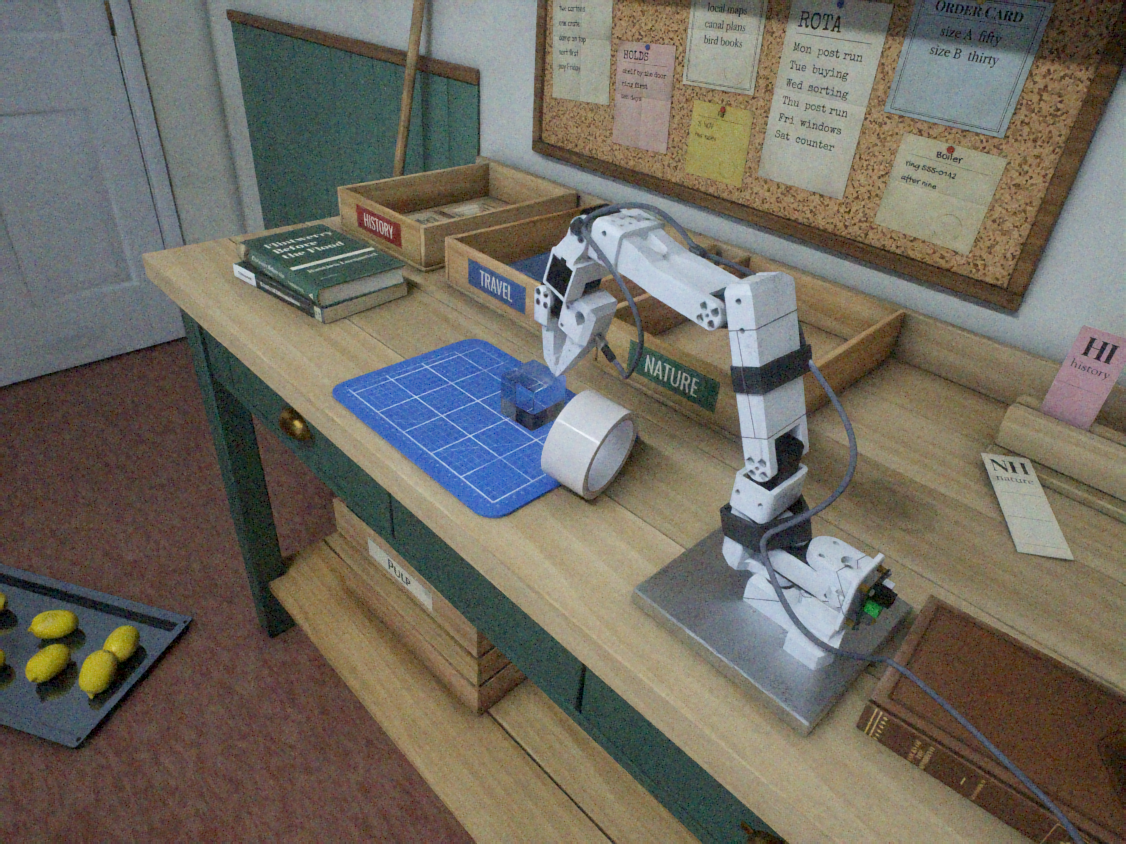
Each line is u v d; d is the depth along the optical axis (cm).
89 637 153.0
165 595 164.2
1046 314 87.9
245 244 105.1
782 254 110.9
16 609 157.6
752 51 101.6
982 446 82.7
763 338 48.7
